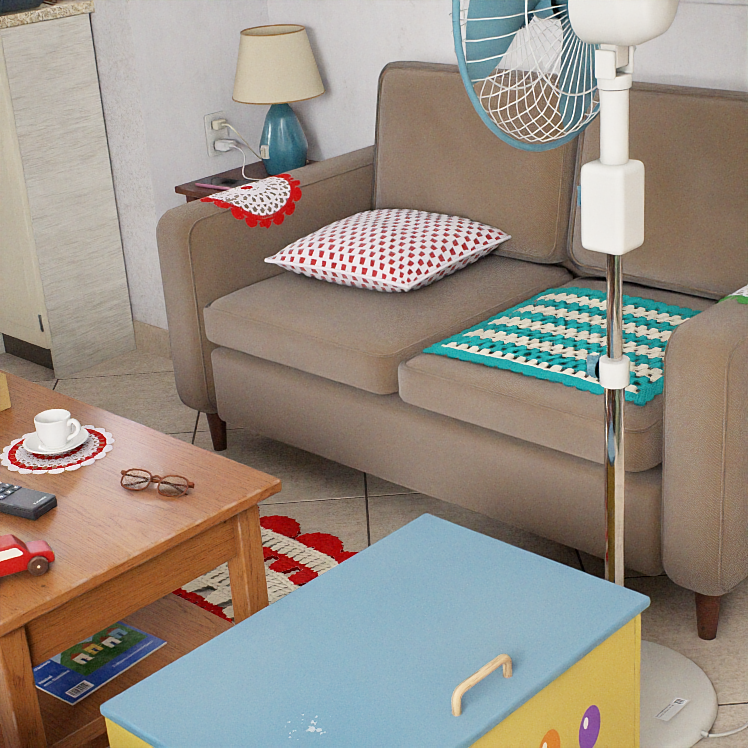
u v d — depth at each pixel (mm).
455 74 3195
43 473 2289
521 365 2586
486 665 1709
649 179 2858
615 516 2179
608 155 1957
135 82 3644
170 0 3653
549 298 2897
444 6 3463
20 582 1965
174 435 3453
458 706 1672
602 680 1870
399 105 3282
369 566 2019
